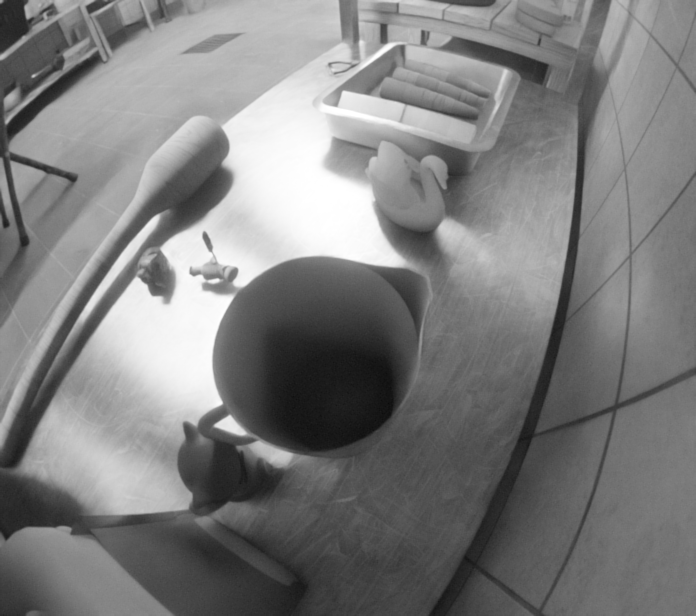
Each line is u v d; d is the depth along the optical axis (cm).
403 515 24.9
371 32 75.1
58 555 7.9
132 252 41.1
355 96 44.9
